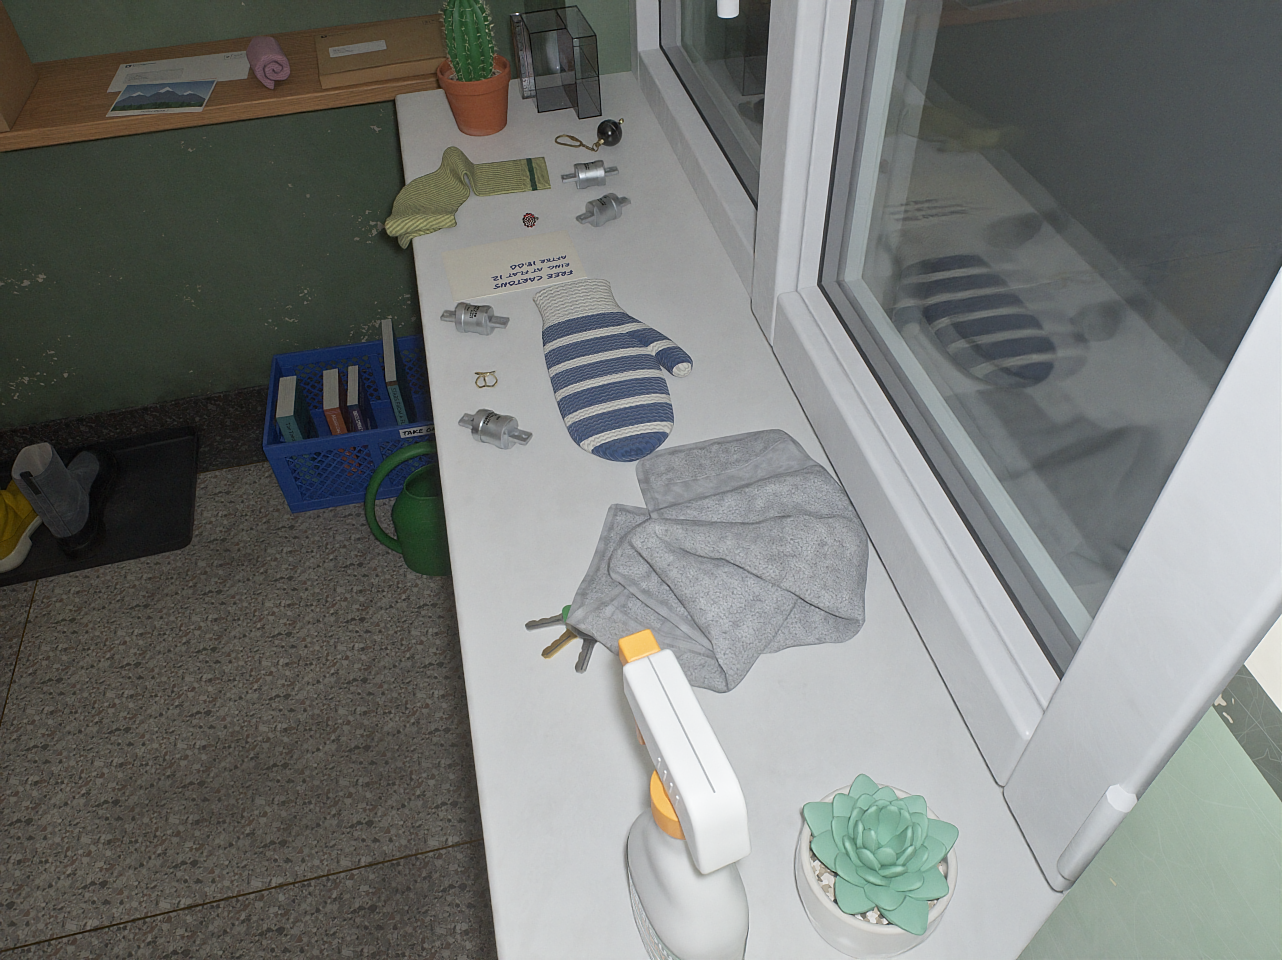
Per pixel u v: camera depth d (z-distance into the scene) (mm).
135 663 1824
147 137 1779
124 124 1498
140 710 1754
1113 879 346
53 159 1770
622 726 645
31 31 1617
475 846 1560
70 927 1493
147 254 1938
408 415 2047
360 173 1919
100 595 1939
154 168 1822
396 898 1507
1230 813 278
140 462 2195
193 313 2054
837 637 677
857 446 687
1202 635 367
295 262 2023
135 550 1974
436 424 857
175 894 1523
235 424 2269
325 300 2103
